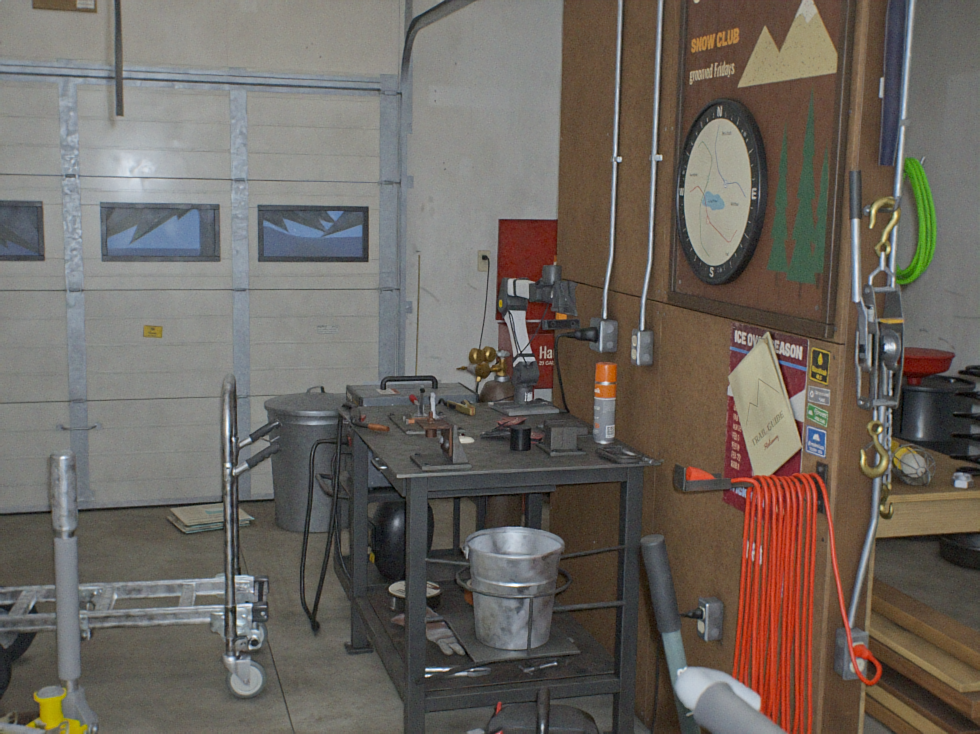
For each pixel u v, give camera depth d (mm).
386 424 3889
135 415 5940
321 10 5946
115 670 4039
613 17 3800
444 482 3304
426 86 6144
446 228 6283
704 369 3245
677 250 3369
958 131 5968
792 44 2763
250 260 5980
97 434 5904
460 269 6337
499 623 3099
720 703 858
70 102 5645
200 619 3830
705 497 3257
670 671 1838
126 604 4662
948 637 2751
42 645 4244
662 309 3495
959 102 5957
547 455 3488
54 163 5667
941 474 3136
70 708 3236
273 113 5906
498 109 6265
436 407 4202
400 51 6082
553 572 3117
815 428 2719
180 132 5800
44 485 5871
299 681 3975
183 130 5803
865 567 2696
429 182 6222
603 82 3892
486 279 6384
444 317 6352
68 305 5773
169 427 5993
